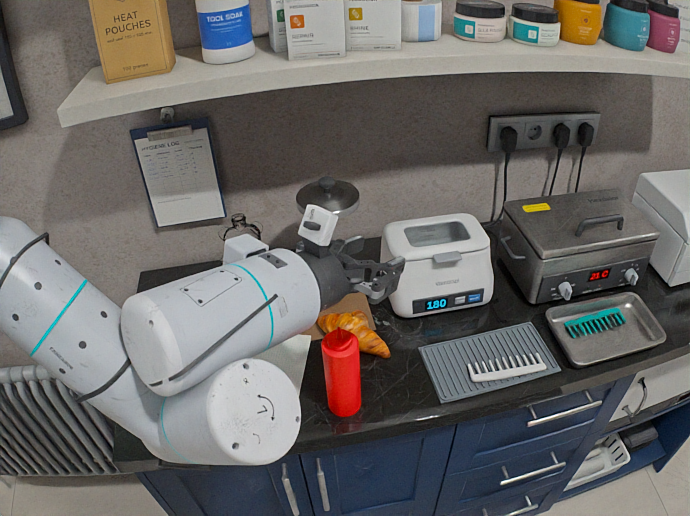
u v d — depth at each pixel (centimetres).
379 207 116.7
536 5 80.9
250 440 42.5
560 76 102.9
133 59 71.6
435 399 83.8
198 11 70.7
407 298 94.7
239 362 45.0
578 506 147.4
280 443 44.5
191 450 45.9
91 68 83.8
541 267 92.3
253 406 43.8
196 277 46.7
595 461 143.5
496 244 116.0
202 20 71.0
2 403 115.4
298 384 87.4
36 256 43.3
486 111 105.8
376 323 98.3
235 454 41.5
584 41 81.9
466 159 112.7
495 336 93.7
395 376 88.1
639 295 100.1
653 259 105.1
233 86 71.1
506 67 76.7
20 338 42.3
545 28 77.0
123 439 78.3
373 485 99.4
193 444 44.7
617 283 99.4
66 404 131.8
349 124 102.3
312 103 98.0
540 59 76.5
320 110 99.2
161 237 110.5
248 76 70.6
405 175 112.5
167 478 83.6
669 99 110.9
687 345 88.0
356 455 89.7
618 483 151.5
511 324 96.3
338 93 97.7
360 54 75.0
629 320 94.3
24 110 83.9
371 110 101.2
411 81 98.7
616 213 99.1
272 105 96.7
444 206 119.9
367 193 113.7
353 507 105.2
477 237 96.1
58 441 129.4
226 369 44.0
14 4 71.2
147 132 92.3
